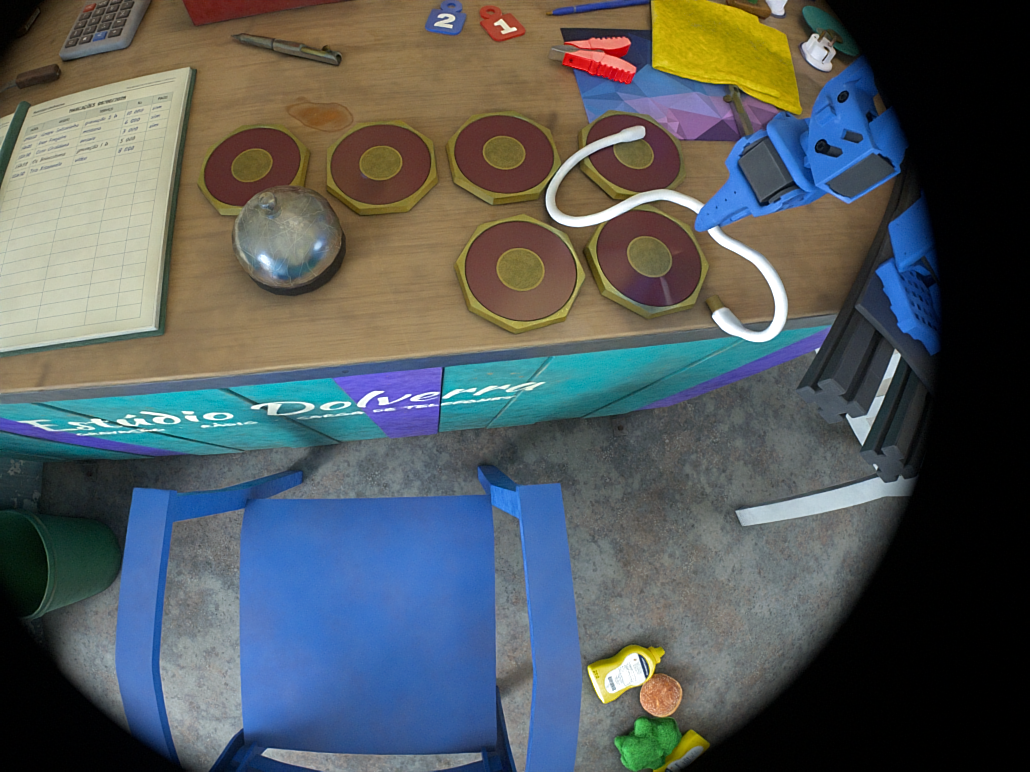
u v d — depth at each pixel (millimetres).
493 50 447
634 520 1109
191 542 1092
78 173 387
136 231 362
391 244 366
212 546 1090
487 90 426
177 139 399
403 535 719
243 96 427
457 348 335
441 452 1173
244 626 662
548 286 344
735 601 1029
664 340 360
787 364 1249
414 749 599
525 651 1006
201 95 429
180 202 383
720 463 1154
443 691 635
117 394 353
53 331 331
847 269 358
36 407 488
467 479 1150
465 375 546
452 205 379
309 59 444
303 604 682
